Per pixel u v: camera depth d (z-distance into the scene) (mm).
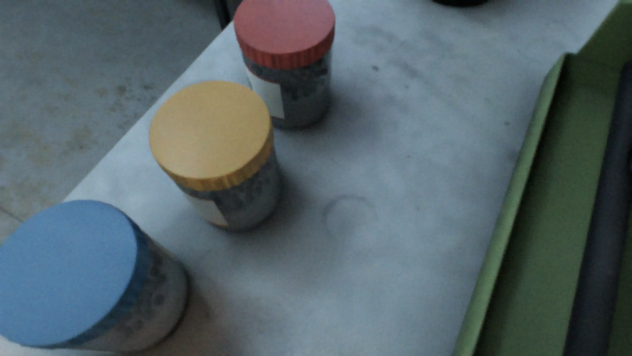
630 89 277
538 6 425
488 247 278
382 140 341
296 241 296
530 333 251
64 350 260
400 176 323
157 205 312
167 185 321
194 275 284
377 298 275
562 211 292
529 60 386
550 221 288
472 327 232
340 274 283
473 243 294
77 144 1423
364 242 295
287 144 340
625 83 284
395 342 261
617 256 216
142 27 1728
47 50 1663
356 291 277
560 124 331
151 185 321
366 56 391
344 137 343
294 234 299
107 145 1419
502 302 260
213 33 1704
